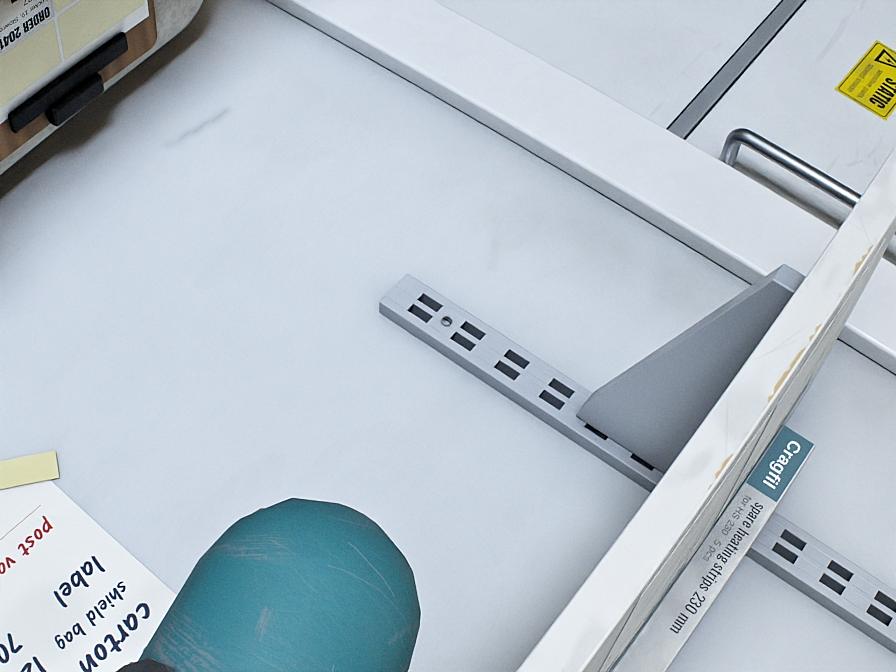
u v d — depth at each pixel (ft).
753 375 1.587
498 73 2.847
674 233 2.668
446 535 2.269
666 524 1.463
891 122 3.215
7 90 2.389
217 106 2.821
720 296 2.606
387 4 2.957
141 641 2.111
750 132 2.914
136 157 2.724
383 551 0.516
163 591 2.170
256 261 2.584
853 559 2.283
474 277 2.594
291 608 0.481
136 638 2.113
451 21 2.936
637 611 1.565
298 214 2.659
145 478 2.294
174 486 2.289
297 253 2.602
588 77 3.223
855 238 1.726
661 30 3.346
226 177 2.705
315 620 0.481
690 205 2.662
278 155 2.748
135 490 2.279
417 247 2.628
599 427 2.350
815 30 3.397
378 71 2.910
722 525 2.142
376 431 2.380
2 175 2.676
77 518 2.236
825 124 3.190
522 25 3.319
